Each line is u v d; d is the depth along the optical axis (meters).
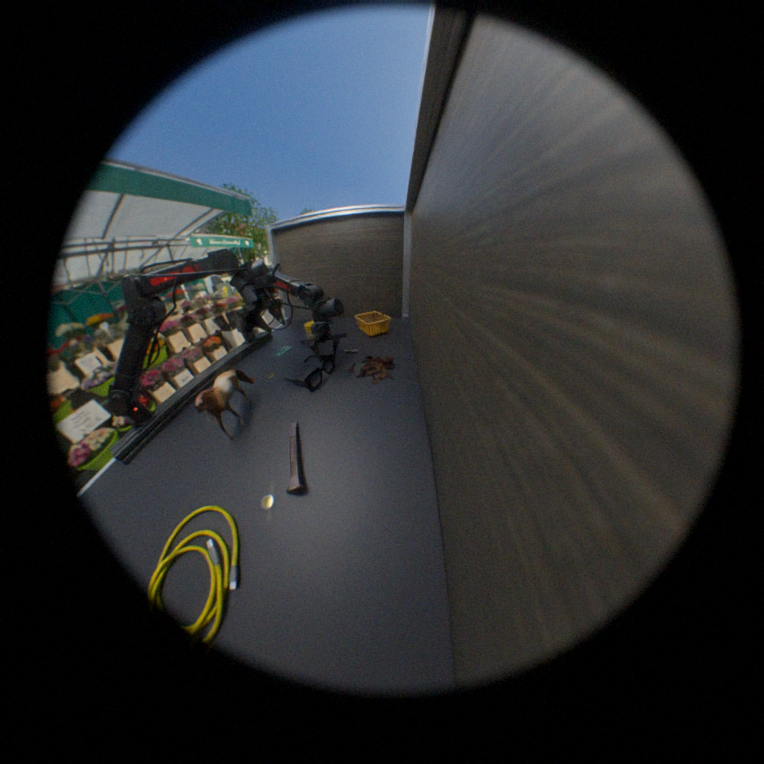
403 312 0.923
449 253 0.185
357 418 0.336
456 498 0.129
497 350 0.097
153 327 0.163
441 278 0.230
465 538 0.090
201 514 0.103
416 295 0.543
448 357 0.205
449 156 0.128
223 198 0.930
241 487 0.166
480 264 0.113
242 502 0.146
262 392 0.383
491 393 0.102
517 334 0.077
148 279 0.127
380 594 0.080
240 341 1.933
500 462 0.079
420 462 0.248
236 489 0.160
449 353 0.201
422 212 0.355
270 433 0.276
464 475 0.124
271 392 0.388
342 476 0.221
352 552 0.123
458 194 0.130
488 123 0.051
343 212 0.618
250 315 0.312
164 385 0.834
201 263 0.207
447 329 0.210
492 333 0.103
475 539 0.077
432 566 0.108
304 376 0.462
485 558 0.058
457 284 0.167
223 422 0.271
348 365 0.522
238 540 0.098
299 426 0.303
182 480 0.130
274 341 0.693
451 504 0.138
